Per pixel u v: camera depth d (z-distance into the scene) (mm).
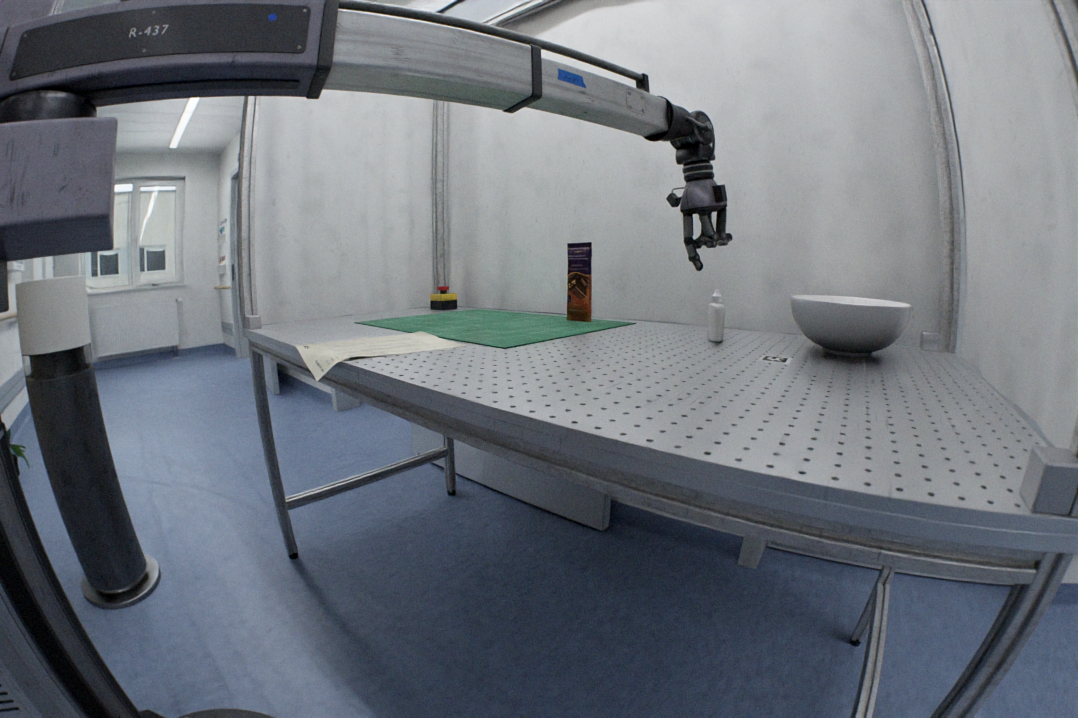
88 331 871
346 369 676
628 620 1020
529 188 1368
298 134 1212
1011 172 297
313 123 1235
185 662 709
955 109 490
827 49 716
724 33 880
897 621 752
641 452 344
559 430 399
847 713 544
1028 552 134
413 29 429
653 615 1029
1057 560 114
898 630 719
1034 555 129
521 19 1285
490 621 1043
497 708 749
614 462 364
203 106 3182
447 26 450
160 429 2263
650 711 709
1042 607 111
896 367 540
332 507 1615
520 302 1449
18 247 270
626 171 1135
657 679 801
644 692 767
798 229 860
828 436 324
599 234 1210
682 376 559
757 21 809
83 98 259
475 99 534
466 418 487
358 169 1384
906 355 619
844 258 791
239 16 319
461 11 1596
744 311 974
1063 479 117
